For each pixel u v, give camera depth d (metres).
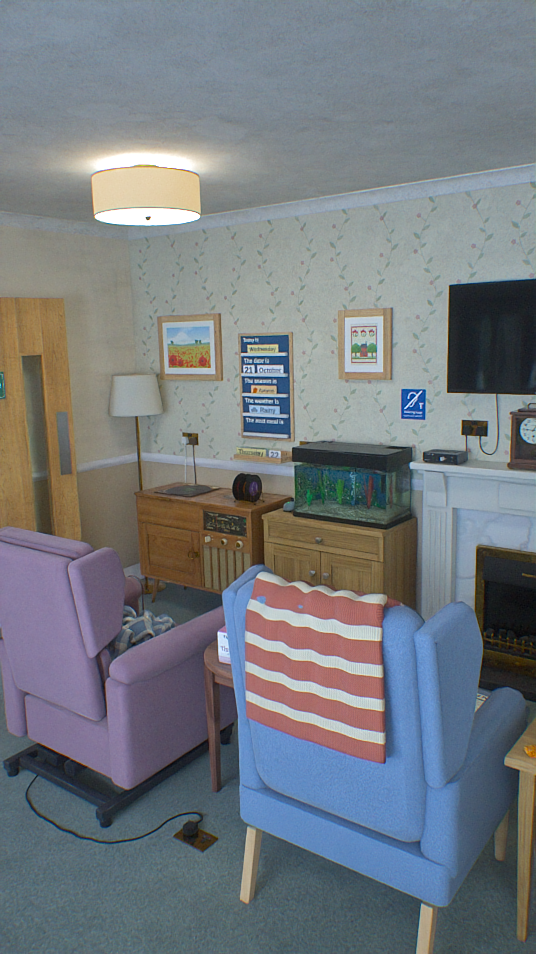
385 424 4.333
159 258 5.171
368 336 4.277
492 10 1.841
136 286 5.347
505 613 3.987
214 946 2.239
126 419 5.458
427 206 3.968
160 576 5.024
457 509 4.050
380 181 3.877
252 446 4.952
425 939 2.065
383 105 2.584
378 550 4.013
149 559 5.072
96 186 3.279
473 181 3.778
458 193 3.858
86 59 2.086
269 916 2.349
